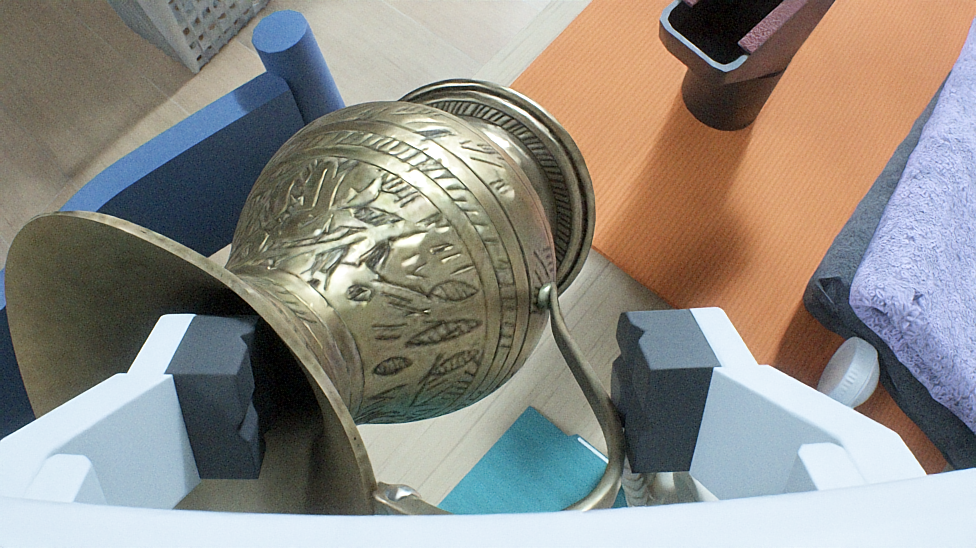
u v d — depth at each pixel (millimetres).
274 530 53
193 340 92
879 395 288
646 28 348
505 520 56
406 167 131
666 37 235
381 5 1280
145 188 282
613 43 344
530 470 281
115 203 276
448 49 1246
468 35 1256
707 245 310
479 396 151
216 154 294
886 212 284
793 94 336
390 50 1246
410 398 133
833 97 336
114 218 95
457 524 55
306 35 278
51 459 68
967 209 280
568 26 348
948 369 255
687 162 323
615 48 343
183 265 100
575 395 293
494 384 150
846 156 325
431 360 129
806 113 333
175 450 88
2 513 52
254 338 96
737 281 305
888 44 348
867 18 354
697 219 314
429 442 287
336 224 123
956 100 301
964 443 265
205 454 92
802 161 324
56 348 108
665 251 309
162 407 84
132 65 1246
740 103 305
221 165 302
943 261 266
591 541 53
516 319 140
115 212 280
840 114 333
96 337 111
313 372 89
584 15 350
